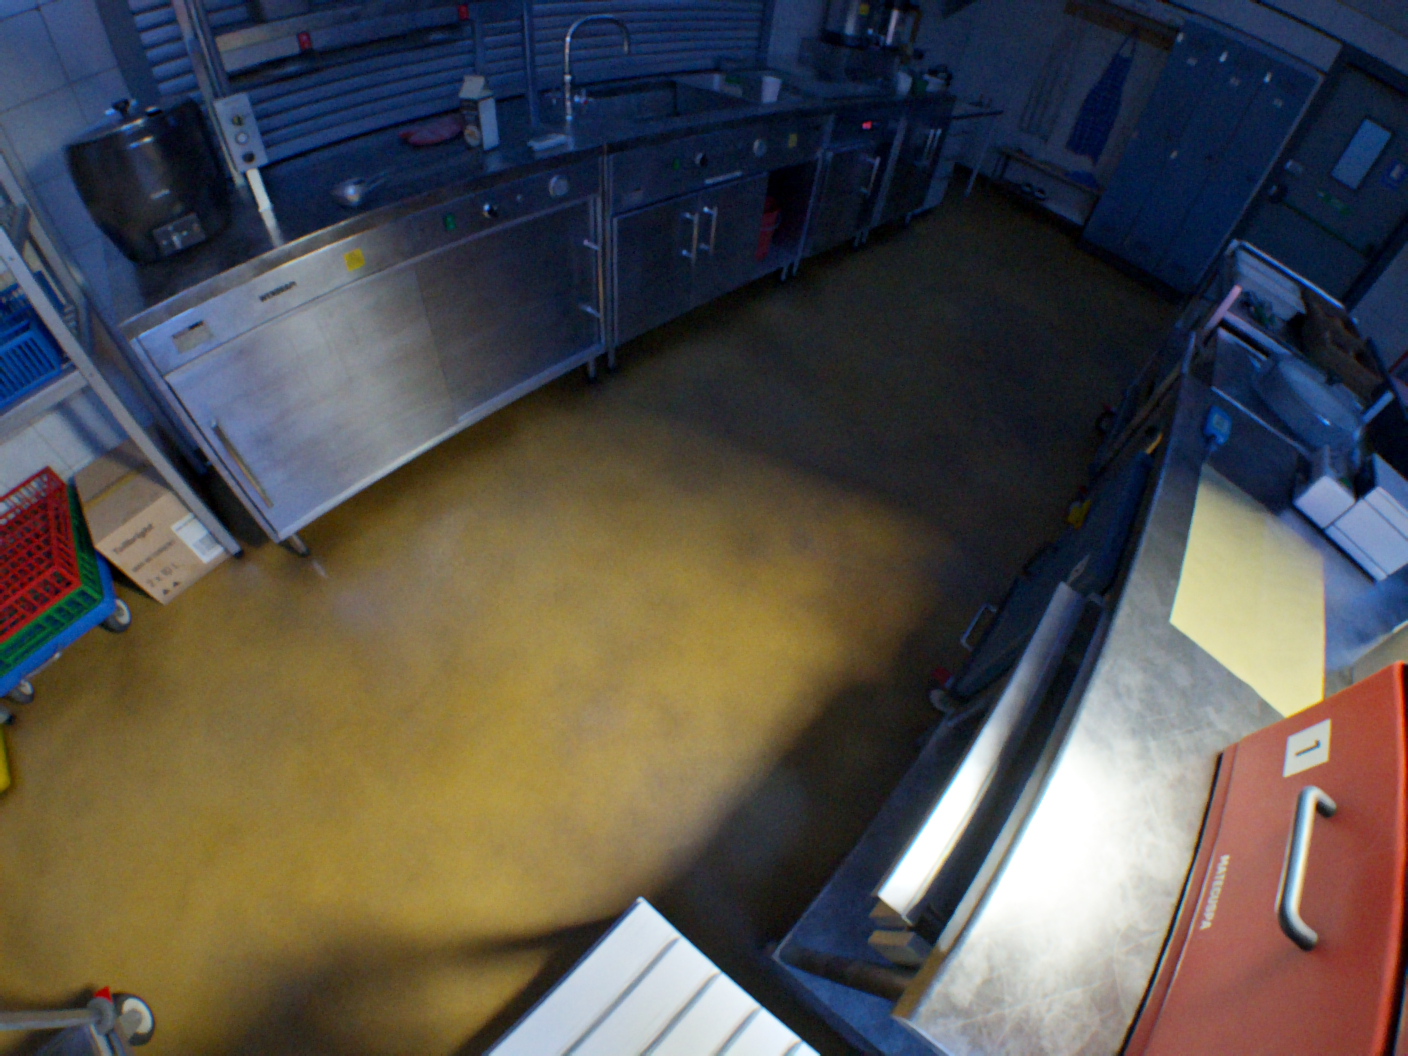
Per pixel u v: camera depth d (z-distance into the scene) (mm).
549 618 1522
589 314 1873
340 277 1129
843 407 2172
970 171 4414
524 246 1499
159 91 963
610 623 1530
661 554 1682
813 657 1516
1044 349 2662
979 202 4034
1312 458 779
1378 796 260
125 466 1301
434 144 1389
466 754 1276
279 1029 843
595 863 1158
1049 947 380
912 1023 348
